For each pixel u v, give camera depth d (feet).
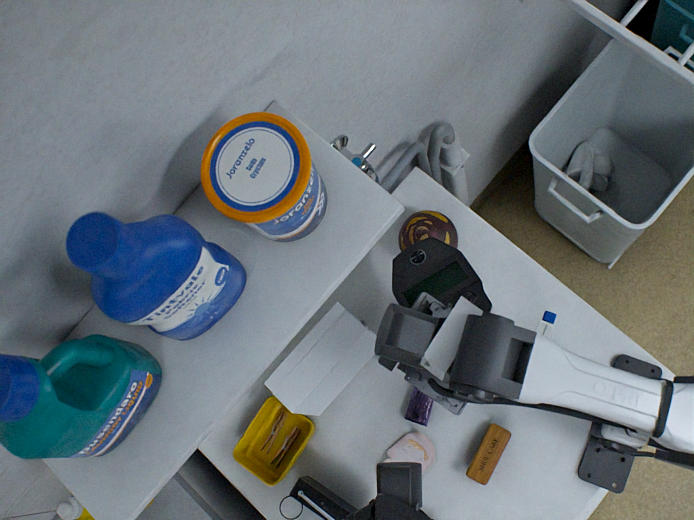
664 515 6.291
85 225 2.067
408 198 4.360
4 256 2.370
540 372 2.437
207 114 2.730
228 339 2.837
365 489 4.074
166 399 2.834
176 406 2.821
